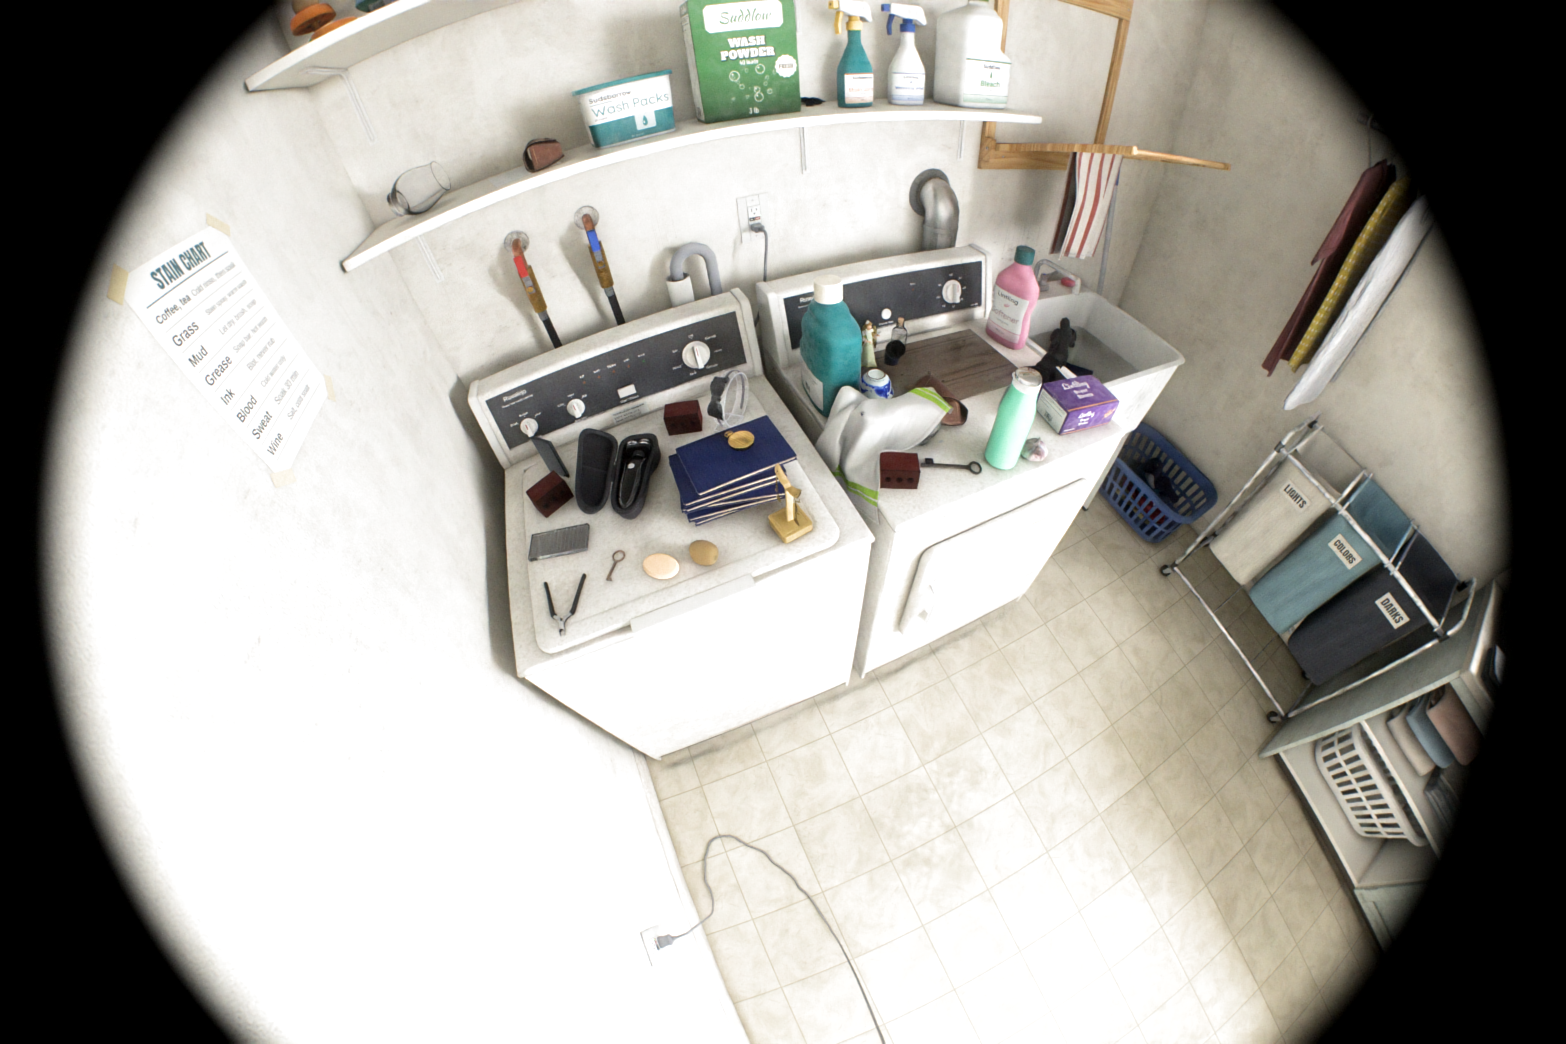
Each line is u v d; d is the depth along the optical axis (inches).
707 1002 36.43
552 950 21.06
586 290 41.27
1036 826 49.68
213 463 11.54
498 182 26.06
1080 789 51.31
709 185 37.75
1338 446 40.08
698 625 34.04
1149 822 46.96
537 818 27.80
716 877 50.31
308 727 13.15
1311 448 43.72
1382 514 35.84
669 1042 25.73
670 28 25.64
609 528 35.41
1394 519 34.24
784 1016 40.02
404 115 22.77
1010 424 32.69
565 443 42.85
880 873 49.12
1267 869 38.97
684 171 35.90
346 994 8.68
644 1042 23.03
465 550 33.47
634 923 32.84
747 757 58.93
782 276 48.22
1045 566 70.80
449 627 27.31
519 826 25.20
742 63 25.32
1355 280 26.92
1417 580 32.10
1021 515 39.70
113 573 6.76
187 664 8.74
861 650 56.50
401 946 12.10
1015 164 43.85
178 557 9.33
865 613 49.43
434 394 35.00
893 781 55.49
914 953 43.06
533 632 31.61
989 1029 36.37
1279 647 56.42
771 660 44.29
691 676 40.38
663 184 36.19
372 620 19.71
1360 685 37.64
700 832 53.66
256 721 10.81
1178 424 68.38
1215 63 32.81
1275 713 49.28
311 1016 7.07
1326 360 30.45
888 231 47.75
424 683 22.33
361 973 9.74
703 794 56.46
